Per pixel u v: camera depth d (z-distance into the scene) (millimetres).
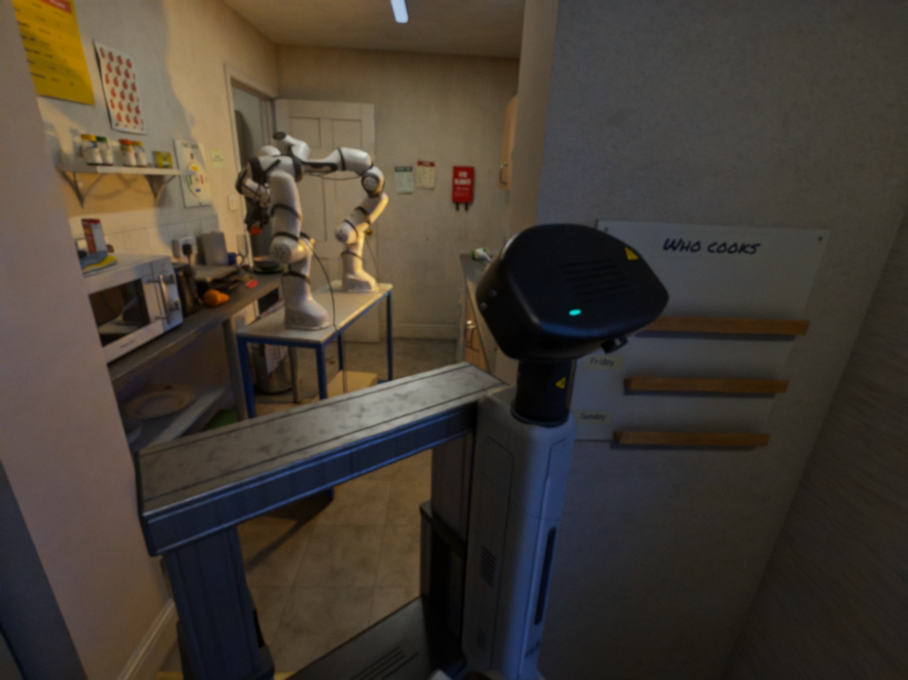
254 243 4625
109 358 1196
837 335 784
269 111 3303
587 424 818
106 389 1074
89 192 1527
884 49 624
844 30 614
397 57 3304
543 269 370
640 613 1023
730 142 662
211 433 449
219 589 406
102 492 1070
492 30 2761
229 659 437
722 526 936
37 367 885
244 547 1727
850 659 778
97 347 1042
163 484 373
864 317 772
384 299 3974
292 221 1714
